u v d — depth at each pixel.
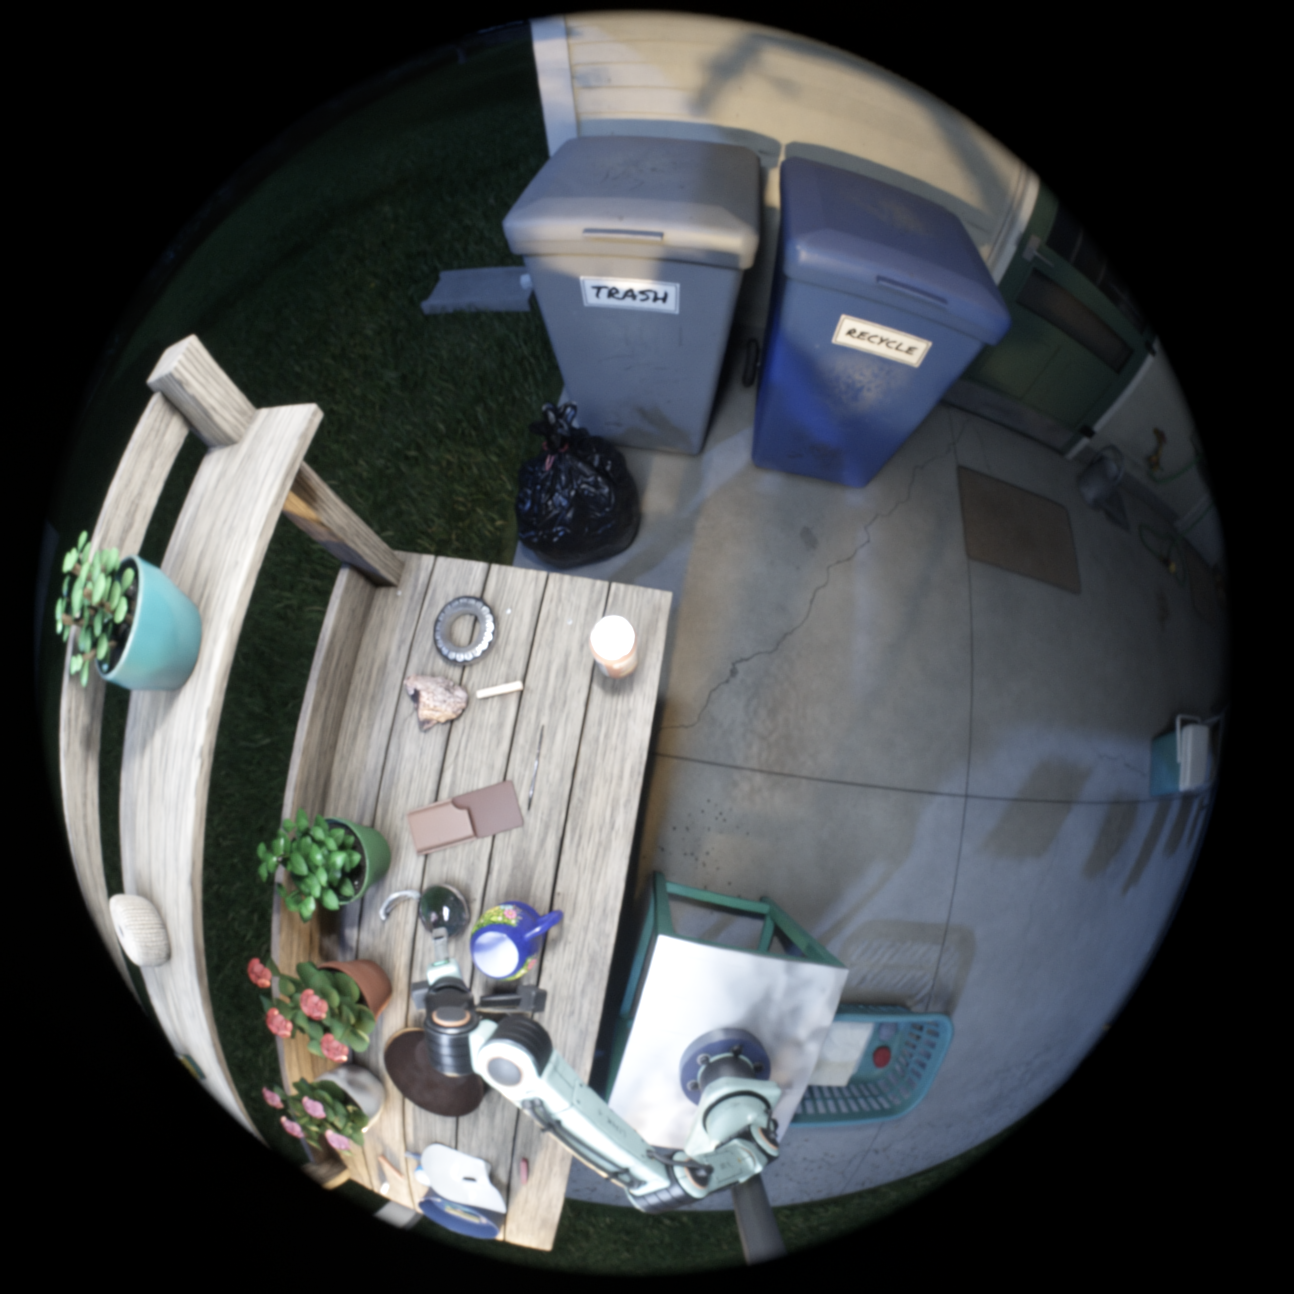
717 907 1.442
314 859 0.510
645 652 0.778
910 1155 1.067
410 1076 0.588
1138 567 1.679
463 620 0.801
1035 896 1.360
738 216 0.848
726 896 1.328
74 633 0.233
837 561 1.715
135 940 0.215
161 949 0.252
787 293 1.006
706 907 1.444
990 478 1.786
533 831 0.715
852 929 1.399
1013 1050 1.168
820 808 1.507
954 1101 1.139
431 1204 0.481
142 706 0.336
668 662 1.643
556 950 0.669
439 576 0.823
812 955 0.906
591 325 1.229
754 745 1.566
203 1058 0.233
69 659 0.226
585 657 0.779
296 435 0.400
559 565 1.650
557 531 1.468
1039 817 1.440
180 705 0.335
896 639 1.636
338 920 0.679
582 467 1.379
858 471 1.650
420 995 0.390
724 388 1.922
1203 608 1.583
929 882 1.420
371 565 0.733
